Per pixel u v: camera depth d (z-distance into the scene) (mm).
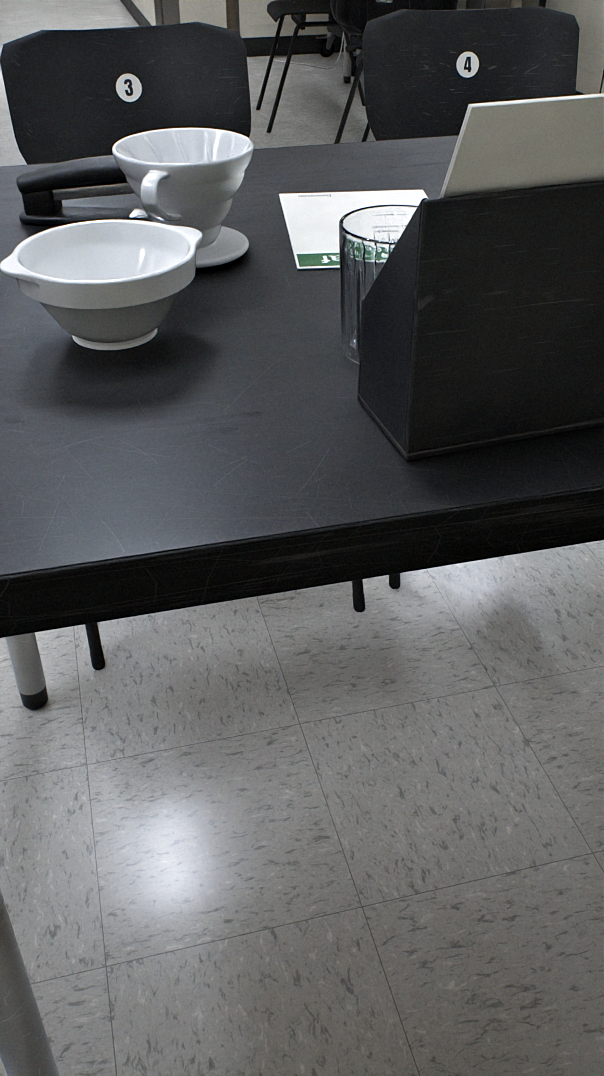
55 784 1309
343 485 542
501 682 1464
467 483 543
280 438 584
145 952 1111
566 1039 1030
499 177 480
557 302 532
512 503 529
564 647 1527
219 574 506
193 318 730
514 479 546
